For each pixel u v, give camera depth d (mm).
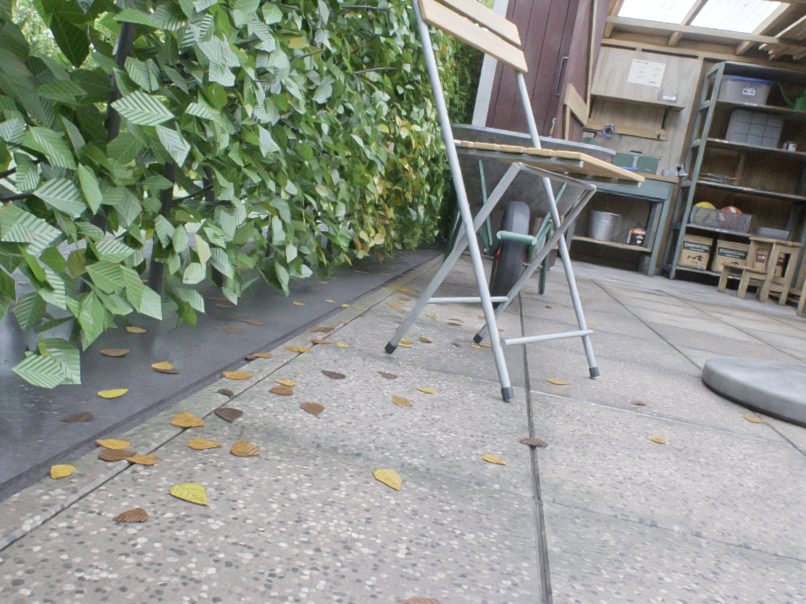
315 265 2591
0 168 1392
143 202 965
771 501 923
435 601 553
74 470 666
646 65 6153
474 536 678
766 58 6050
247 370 1102
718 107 5984
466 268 3627
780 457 1138
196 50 905
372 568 589
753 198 6220
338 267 2655
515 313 2277
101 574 516
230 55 967
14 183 1190
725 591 656
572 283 1511
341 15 2298
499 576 612
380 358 1339
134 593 500
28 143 739
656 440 1104
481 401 1159
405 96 2795
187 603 500
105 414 811
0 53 938
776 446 1202
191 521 614
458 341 1638
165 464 718
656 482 919
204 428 833
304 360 1223
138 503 629
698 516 828
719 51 6108
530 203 2453
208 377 1034
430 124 2944
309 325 1543
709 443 1148
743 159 6128
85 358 1007
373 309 1875
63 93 799
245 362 1159
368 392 1097
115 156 915
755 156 6171
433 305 2137
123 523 591
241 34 1888
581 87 3941
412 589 568
